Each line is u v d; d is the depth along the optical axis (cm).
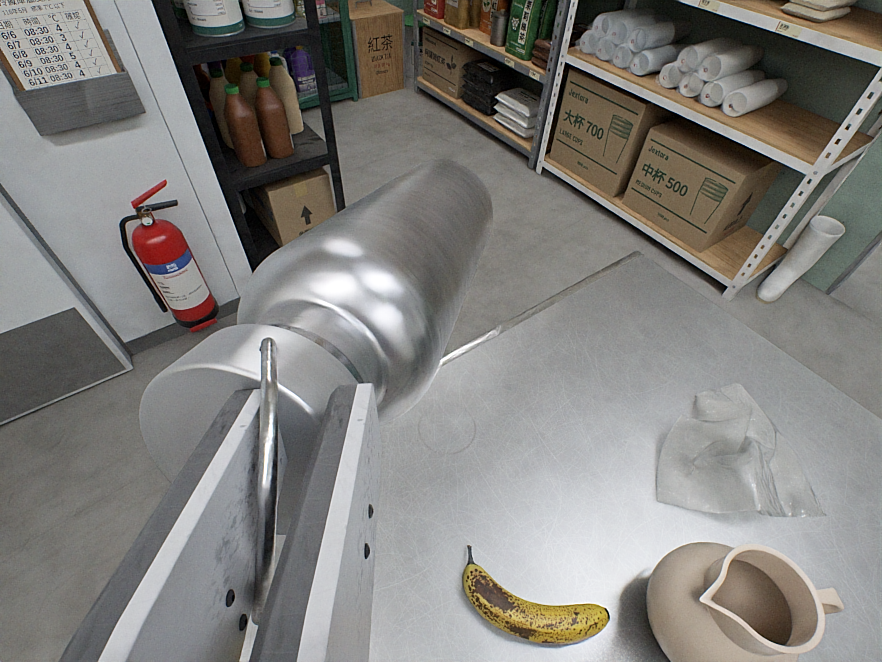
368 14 296.4
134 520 133.8
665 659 51.2
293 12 143.9
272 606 5.3
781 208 213.6
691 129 206.8
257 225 211.0
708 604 40.2
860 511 63.4
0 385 141.1
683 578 46.4
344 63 321.3
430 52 309.7
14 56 102.2
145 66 119.5
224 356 9.9
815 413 73.8
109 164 128.8
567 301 88.0
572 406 72.6
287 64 298.8
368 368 13.1
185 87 132.9
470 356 78.3
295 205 185.7
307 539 6.1
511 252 221.9
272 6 137.2
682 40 217.2
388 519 60.0
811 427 72.0
